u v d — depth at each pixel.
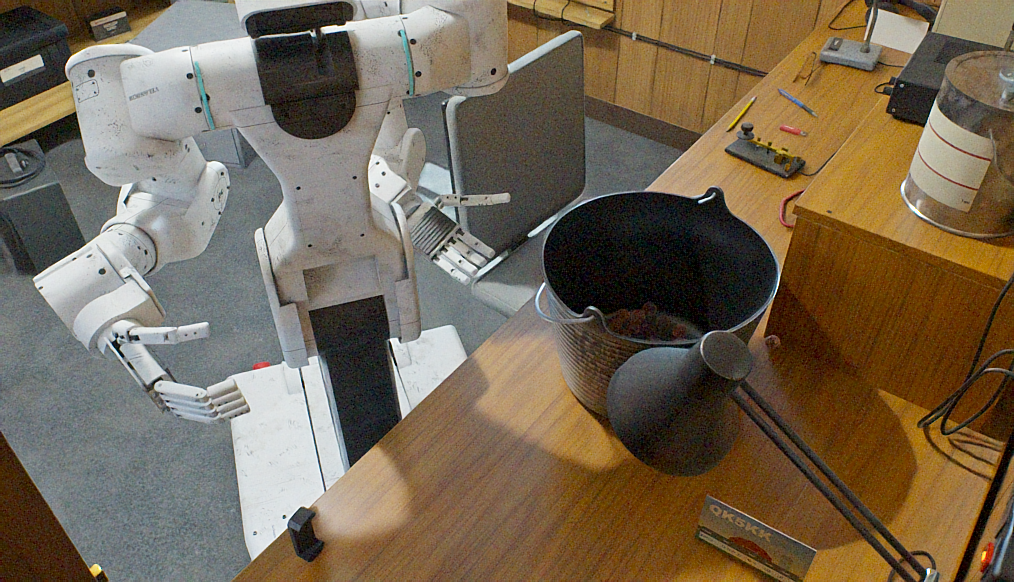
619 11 2.992
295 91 1.002
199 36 2.970
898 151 1.319
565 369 1.277
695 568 1.092
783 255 1.554
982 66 1.125
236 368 2.361
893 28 2.121
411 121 3.328
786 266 1.291
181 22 3.055
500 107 1.765
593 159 3.116
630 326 1.385
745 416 1.276
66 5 3.523
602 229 1.342
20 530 0.689
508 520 1.147
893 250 1.168
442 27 1.046
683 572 1.088
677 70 2.980
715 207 1.298
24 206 2.503
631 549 1.113
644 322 1.422
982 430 1.251
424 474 1.204
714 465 0.830
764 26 2.700
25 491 0.677
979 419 1.233
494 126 1.769
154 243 1.163
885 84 2.016
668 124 3.123
